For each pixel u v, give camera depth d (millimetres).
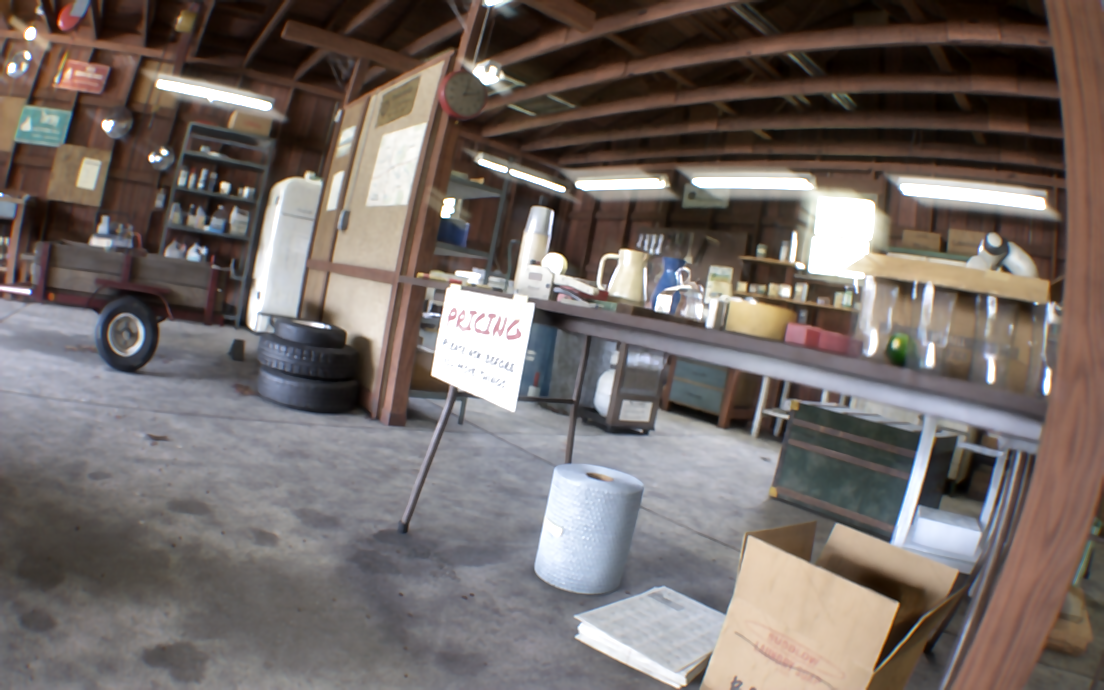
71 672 596
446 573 1497
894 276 853
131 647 754
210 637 899
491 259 3332
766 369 900
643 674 1152
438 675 1022
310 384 2832
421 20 5013
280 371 2832
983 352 822
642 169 6923
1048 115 3153
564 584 1531
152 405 2208
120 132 4312
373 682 943
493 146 7097
